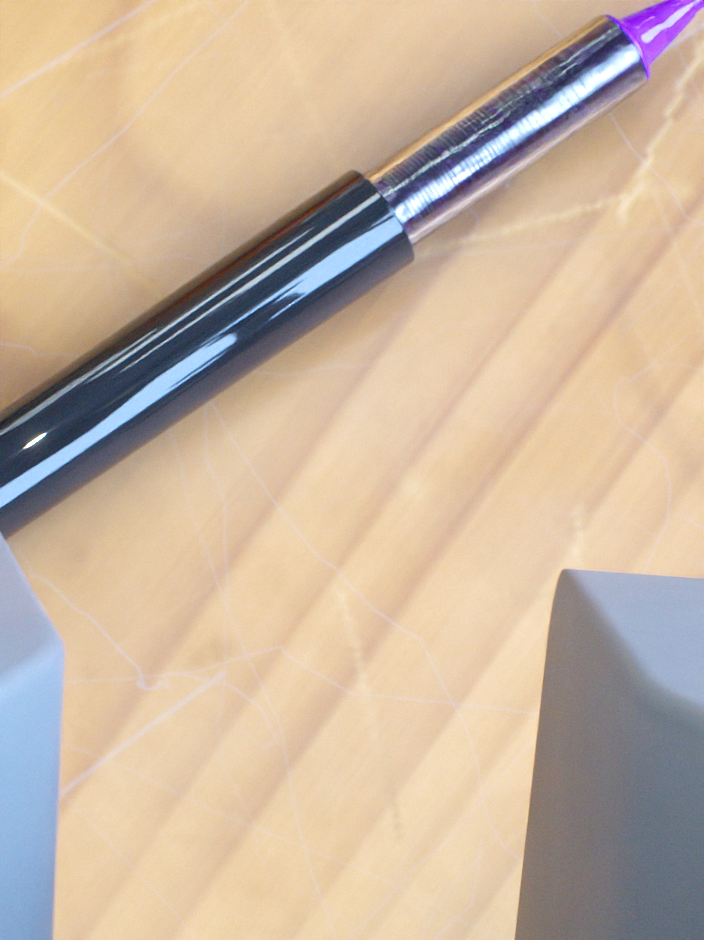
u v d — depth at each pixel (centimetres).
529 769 26.3
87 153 28.4
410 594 26.9
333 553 27.0
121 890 26.0
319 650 26.7
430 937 25.8
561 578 9.5
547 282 27.9
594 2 28.9
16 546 27.1
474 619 26.8
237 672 26.7
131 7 29.0
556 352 27.7
